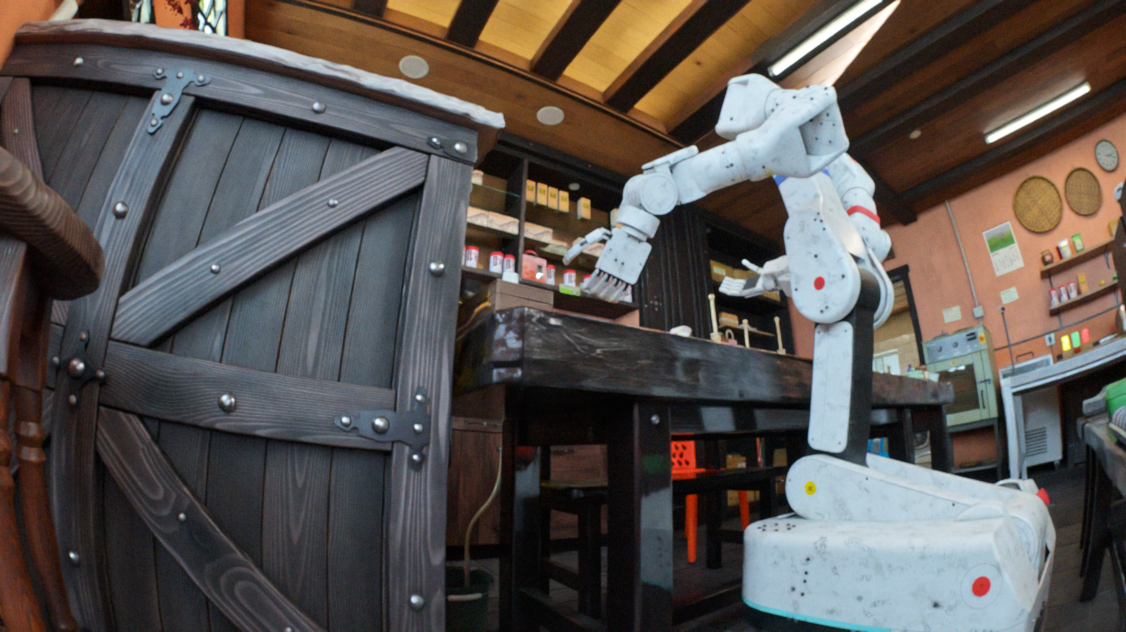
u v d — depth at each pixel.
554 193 3.080
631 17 2.334
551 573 1.246
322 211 0.634
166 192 0.523
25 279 0.163
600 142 2.996
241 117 0.616
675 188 0.796
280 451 0.532
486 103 2.628
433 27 2.143
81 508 0.318
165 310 0.471
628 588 0.646
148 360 0.439
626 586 0.651
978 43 1.678
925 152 2.737
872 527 0.586
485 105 2.645
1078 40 1.187
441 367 0.664
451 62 2.296
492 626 1.107
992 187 2.873
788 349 4.039
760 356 0.873
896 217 3.561
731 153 0.749
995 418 2.325
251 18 1.795
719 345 0.813
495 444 2.105
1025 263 2.556
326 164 0.682
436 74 2.376
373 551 0.556
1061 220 2.225
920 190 3.134
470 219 2.646
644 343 0.714
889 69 2.010
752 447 3.803
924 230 3.505
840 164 1.089
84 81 0.425
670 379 0.723
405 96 0.732
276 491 0.512
